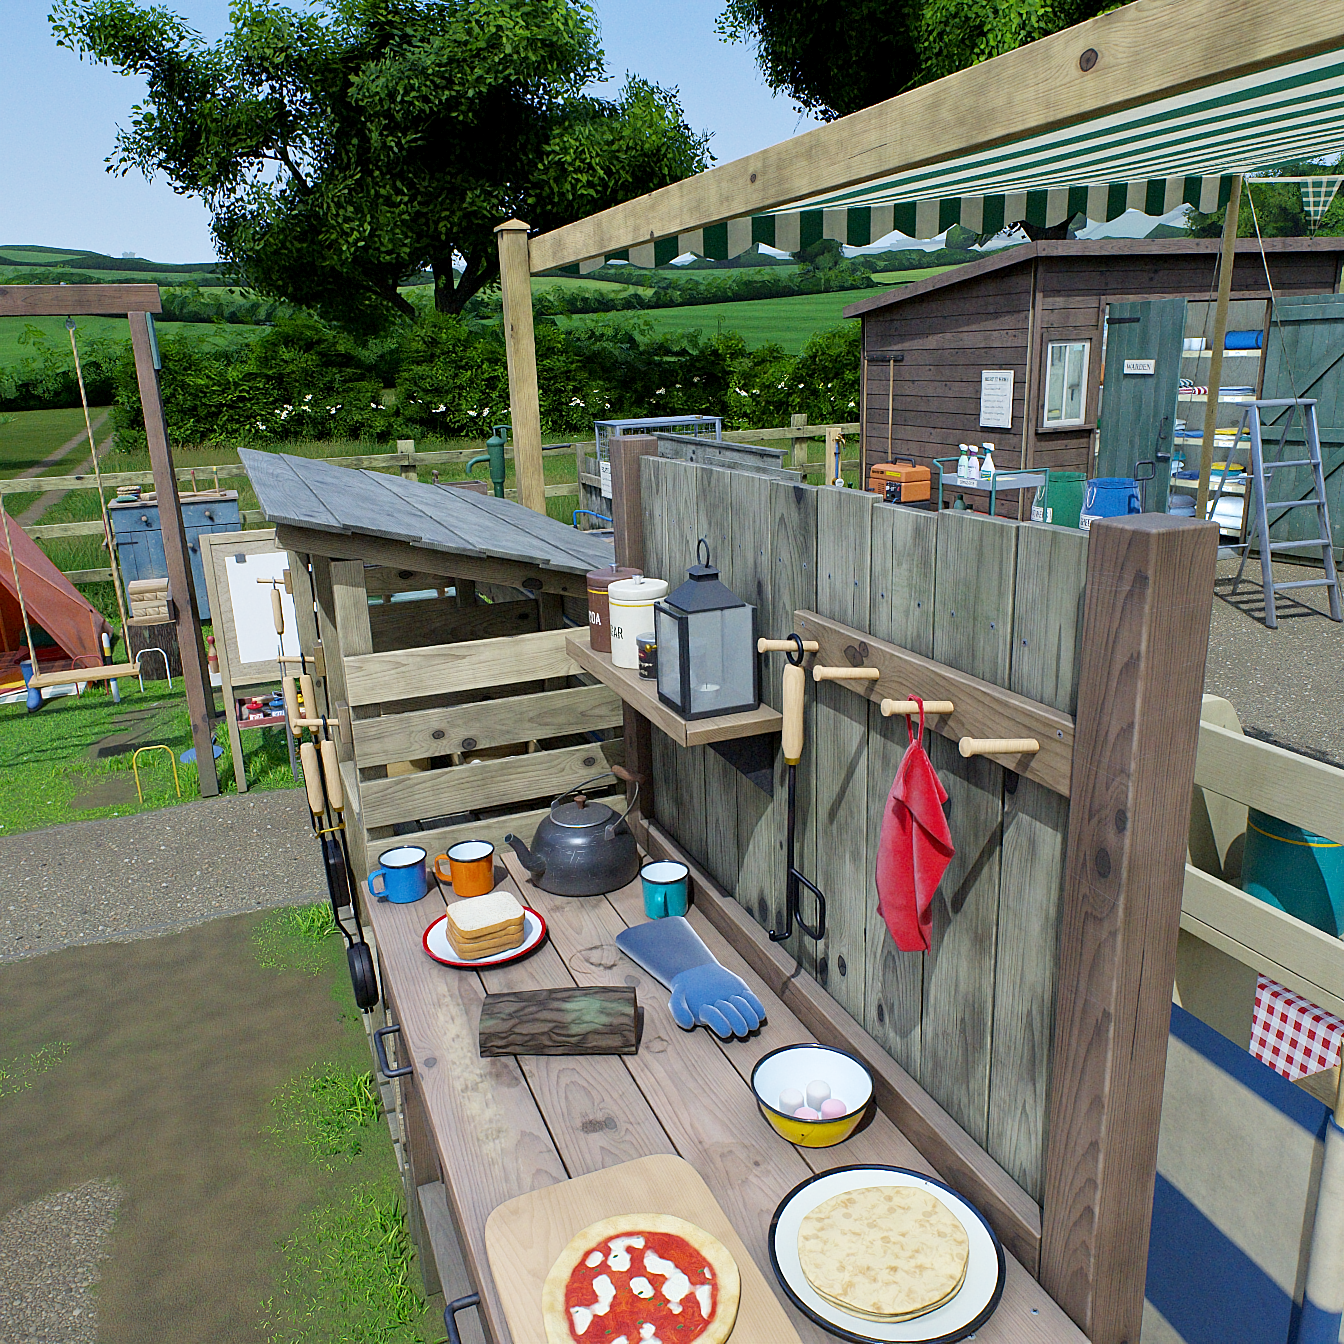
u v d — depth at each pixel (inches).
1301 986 41.90
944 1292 42.80
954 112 58.50
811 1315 42.29
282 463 119.78
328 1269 90.77
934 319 345.39
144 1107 111.51
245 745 215.59
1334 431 321.97
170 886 158.48
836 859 57.99
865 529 50.91
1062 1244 42.71
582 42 692.56
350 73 809.65
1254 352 350.17
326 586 95.62
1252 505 347.80
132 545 300.63
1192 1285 47.94
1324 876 43.43
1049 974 43.04
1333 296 316.93
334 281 869.16
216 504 305.75
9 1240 95.41
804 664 56.54
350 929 136.38
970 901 47.22
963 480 285.50
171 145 840.87
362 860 102.93
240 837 173.90
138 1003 129.70
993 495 275.53
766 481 59.44
